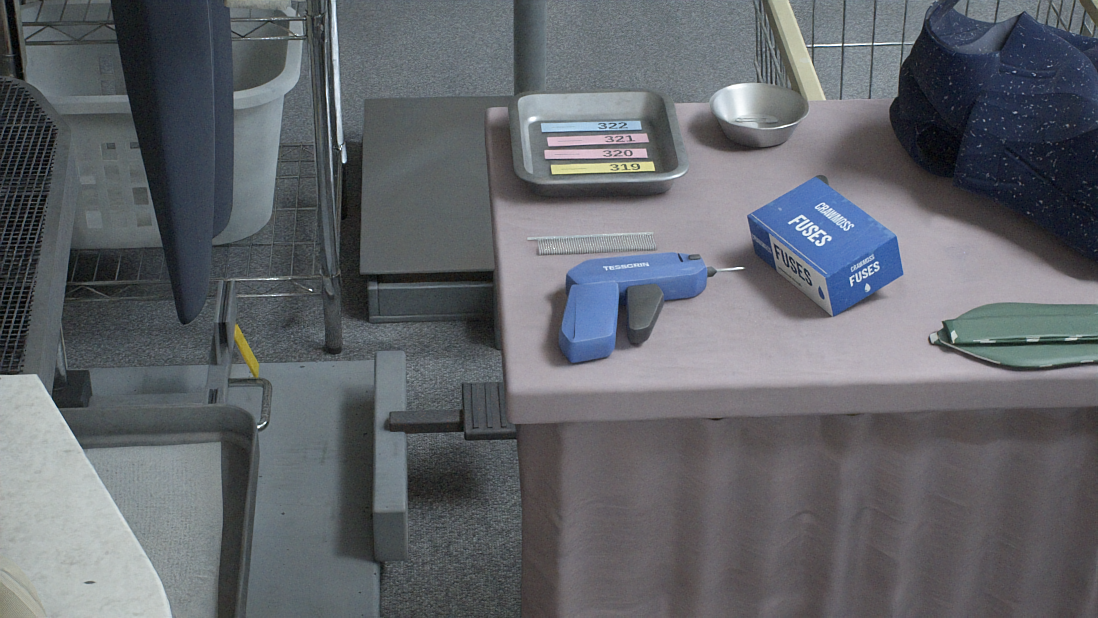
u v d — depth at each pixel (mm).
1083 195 1690
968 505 1681
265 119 2871
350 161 3458
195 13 2180
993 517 1711
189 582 1845
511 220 1775
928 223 1775
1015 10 3967
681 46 3829
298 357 2975
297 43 2934
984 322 1626
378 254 3049
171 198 2228
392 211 3154
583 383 1573
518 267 1712
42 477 1292
